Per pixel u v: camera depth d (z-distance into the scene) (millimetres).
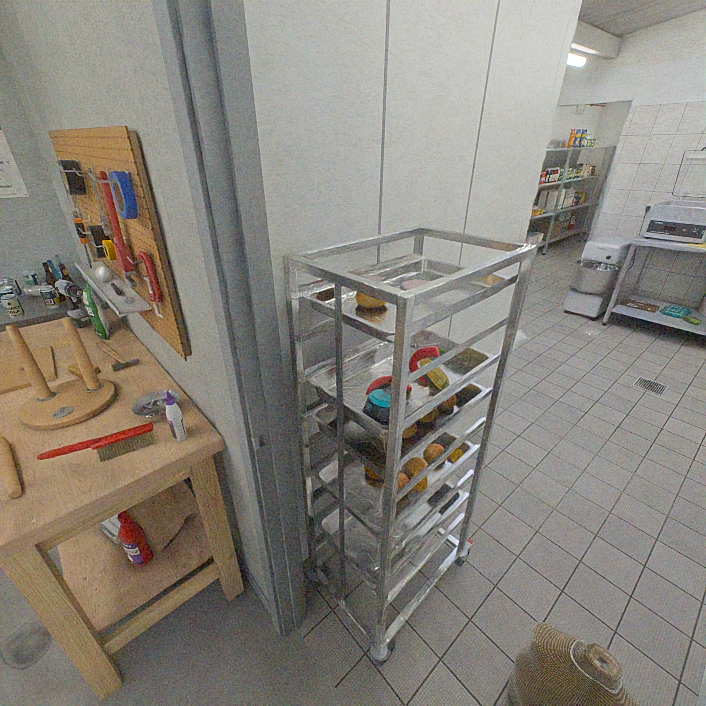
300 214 1060
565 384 3033
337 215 1148
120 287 1421
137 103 825
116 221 1129
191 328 1089
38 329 1894
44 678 1387
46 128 1800
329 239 1161
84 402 1320
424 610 1573
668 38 3490
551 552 1796
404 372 766
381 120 1128
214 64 621
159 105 742
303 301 1183
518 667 1233
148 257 1029
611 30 3544
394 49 1069
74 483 1047
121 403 1363
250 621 1537
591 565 1745
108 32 814
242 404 932
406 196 1317
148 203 944
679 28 3424
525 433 2521
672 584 1678
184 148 684
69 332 1273
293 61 898
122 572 1466
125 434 1131
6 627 1530
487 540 1846
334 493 1208
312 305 962
